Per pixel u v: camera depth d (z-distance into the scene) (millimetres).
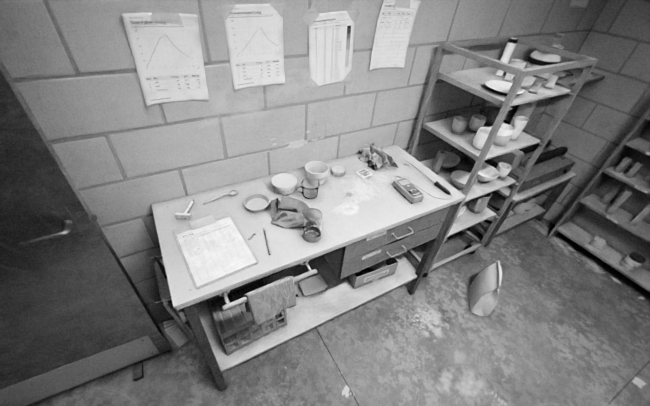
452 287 2151
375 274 1848
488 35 1695
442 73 1609
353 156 1728
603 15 2055
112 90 1019
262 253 1166
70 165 1095
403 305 2020
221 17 1041
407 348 1807
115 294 1287
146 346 1591
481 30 1648
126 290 1301
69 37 891
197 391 1572
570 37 2075
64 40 891
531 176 2153
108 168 1163
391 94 1617
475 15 1565
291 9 1132
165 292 1315
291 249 1190
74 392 1535
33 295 1118
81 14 874
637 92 2018
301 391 1602
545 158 2213
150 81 1051
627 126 2108
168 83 1082
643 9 1891
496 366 1761
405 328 1900
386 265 2000
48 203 946
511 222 2509
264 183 1492
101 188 1196
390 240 1462
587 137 2322
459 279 2207
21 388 1376
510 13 1672
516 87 1259
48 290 1133
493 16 1628
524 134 1768
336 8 1207
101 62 960
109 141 1109
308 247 1203
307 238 1212
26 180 881
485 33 1675
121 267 1228
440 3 1423
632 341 1930
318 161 1525
